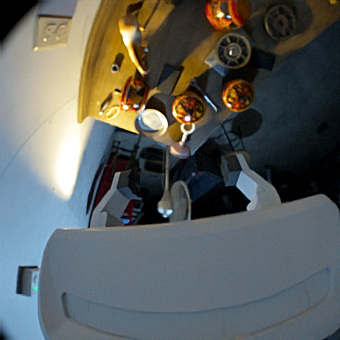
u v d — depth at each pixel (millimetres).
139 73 320
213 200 3523
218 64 326
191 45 266
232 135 1682
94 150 745
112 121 456
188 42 256
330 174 2381
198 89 410
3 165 74
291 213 51
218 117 537
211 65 329
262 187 68
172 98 432
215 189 2987
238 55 279
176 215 941
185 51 282
